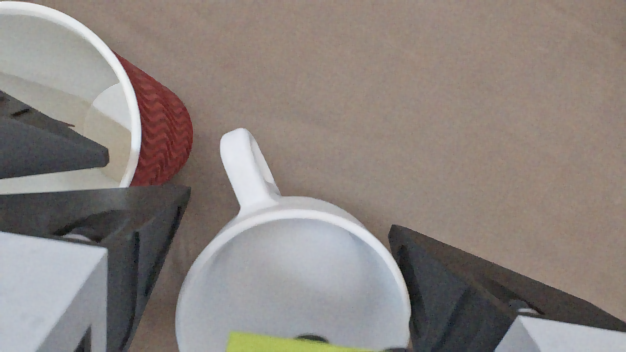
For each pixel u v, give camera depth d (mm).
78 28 135
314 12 226
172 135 188
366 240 101
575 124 226
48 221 67
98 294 58
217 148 233
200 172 235
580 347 63
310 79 229
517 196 230
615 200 229
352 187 233
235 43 228
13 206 71
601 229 230
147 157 155
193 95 231
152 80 188
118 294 68
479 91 226
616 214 229
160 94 182
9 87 175
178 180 235
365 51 226
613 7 221
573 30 222
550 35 223
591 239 231
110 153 228
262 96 230
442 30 224
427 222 233
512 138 228
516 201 230
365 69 227
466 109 227
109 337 67
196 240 238
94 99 226
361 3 225
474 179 230
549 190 229
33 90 187
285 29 227
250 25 227
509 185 230
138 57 231
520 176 229
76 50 175
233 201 235
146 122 152
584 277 232
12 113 95
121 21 229
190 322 106
